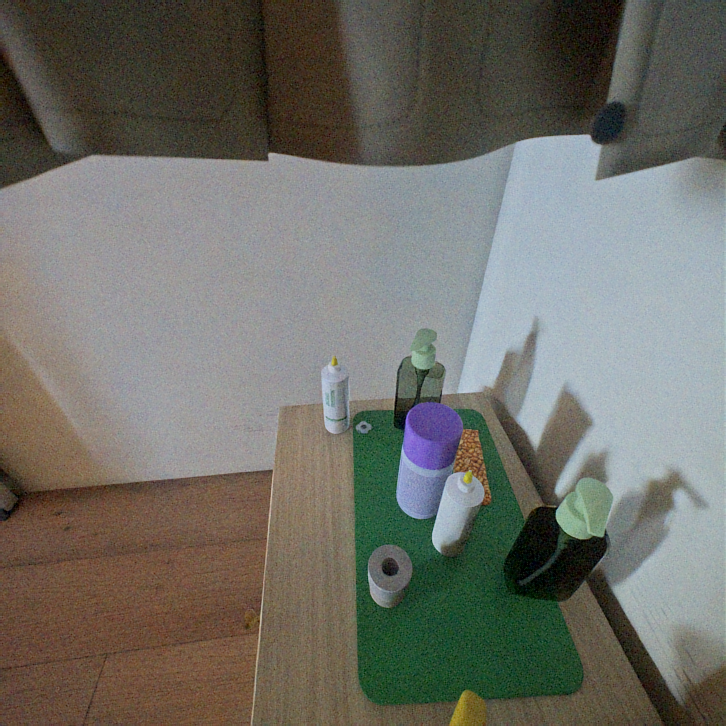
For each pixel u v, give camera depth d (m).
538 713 0.324
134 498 0.869
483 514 0.465
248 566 0.756
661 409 0.333
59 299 0.600
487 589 0.397
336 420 0.544
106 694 0.598
